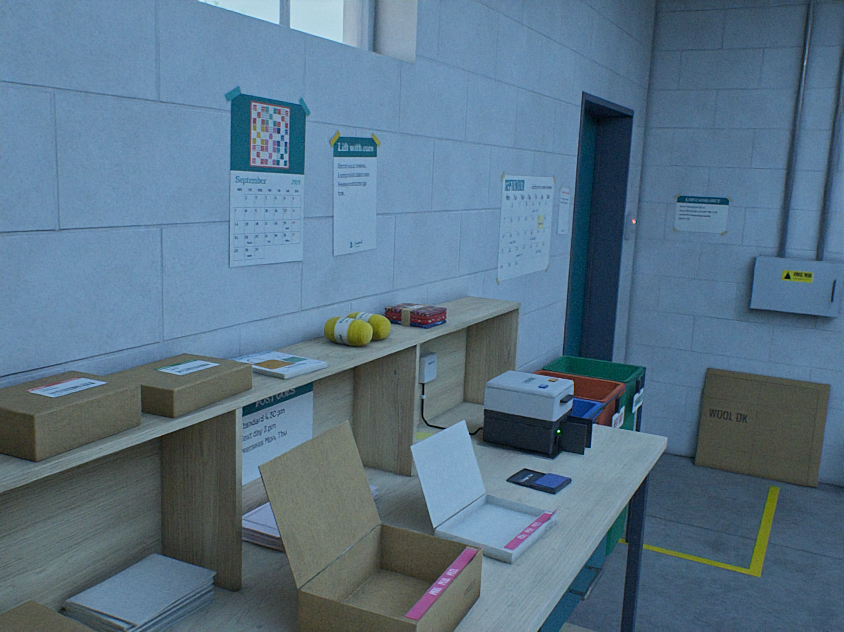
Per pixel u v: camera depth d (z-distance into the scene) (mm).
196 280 1615
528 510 1917
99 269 1399
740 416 4829
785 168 4594
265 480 1345
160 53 1463
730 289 4821
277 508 1352
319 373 1682
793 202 4599
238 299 1737
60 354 1348
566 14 3400
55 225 1310
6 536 1280
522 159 3143
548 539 1798
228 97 1632
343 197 2050
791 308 4575
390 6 2312
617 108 4279
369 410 2163
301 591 1341
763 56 4569
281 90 1782
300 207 1893
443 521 1800
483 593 1554
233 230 1693
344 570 1485
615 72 4183
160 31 1457
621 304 4920
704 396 4927
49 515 1348
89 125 1346
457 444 1927
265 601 1492
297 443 1970
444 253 2620
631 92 4526
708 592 3397
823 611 3284
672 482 4630
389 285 2320
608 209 4722
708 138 4763
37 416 1103
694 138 4799
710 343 4917
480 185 2812
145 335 1512
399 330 2149
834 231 4522
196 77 1550
